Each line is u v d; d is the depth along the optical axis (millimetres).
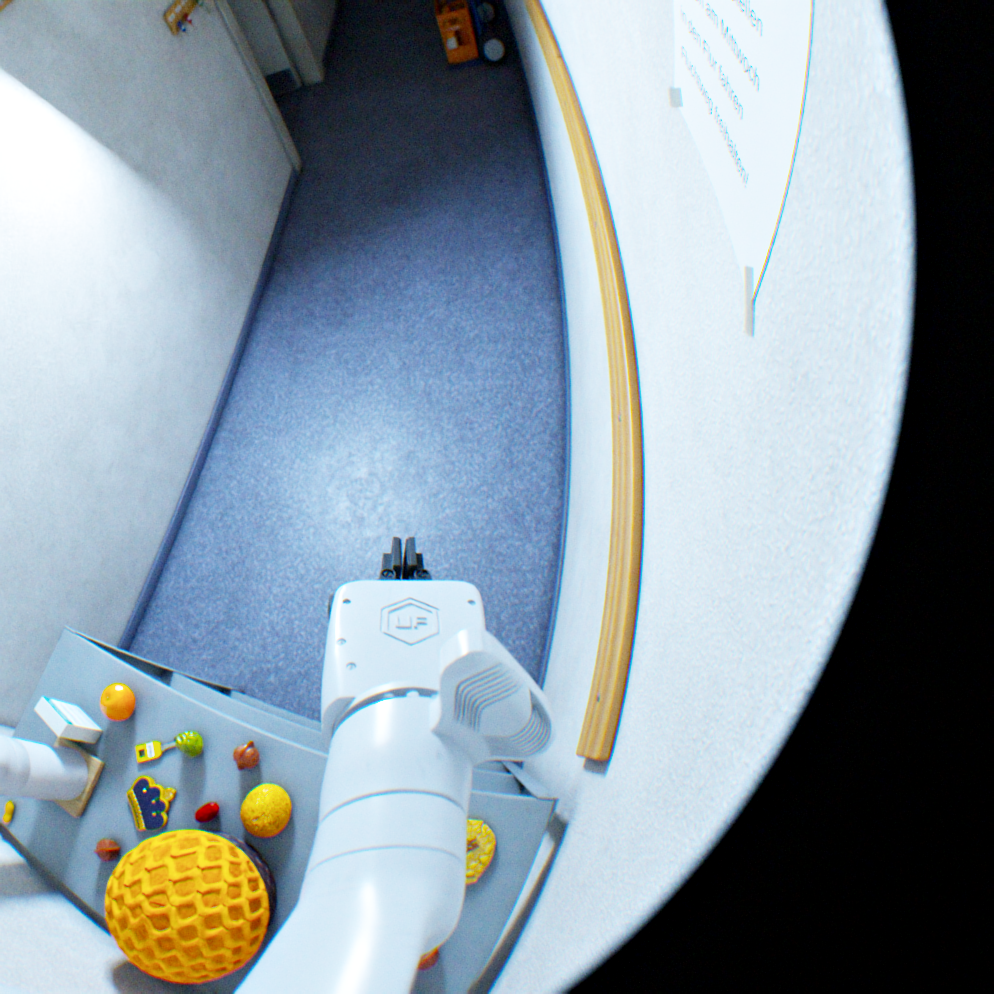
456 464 1349
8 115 1425
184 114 2062
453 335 1639
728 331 180
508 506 1149
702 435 211
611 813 134
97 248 1649
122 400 1679
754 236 141
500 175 1908
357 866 95
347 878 92
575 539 777
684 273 275
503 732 125
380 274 2040
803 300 85
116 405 1657
